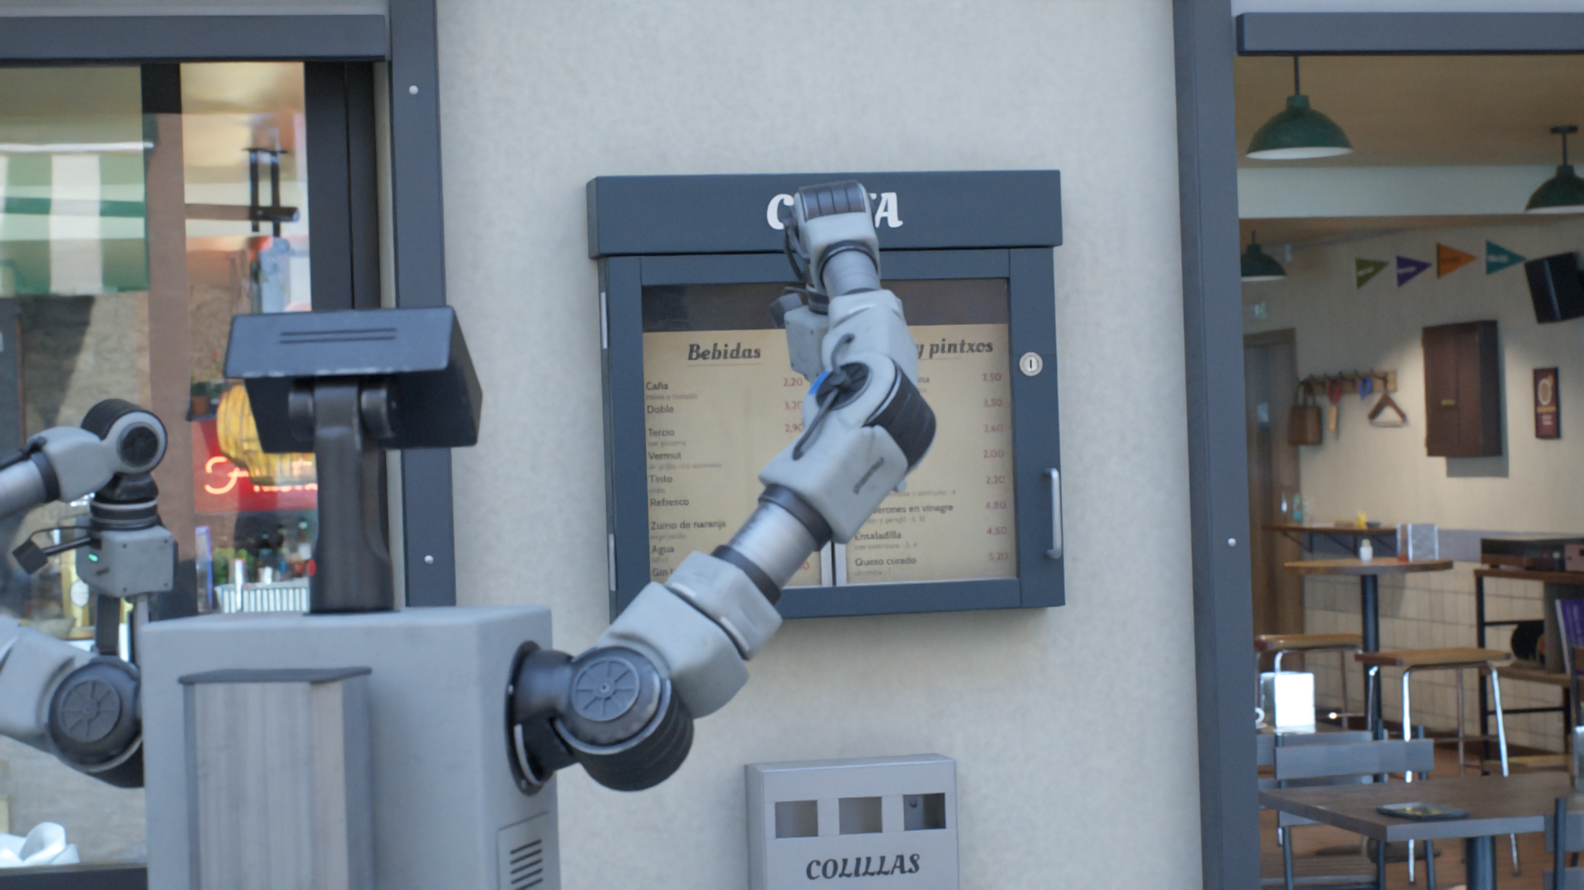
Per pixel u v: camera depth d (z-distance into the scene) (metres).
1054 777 3.477
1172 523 3.509
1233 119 3.469
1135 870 3.495
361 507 2.512
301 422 2.522
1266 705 8.109
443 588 3.277
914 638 3.444
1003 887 3.463
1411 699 15.058
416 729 2.421
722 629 2.495
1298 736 7.267
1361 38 3.484
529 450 3.356
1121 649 3.495
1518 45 3.524
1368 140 11.454
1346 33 3.480
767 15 3.417
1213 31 3.465
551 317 3.363
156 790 2.476
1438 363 14.397
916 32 3.453
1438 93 9.950
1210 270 3.461
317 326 2.535
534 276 3.359
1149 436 3.505
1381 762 7.023
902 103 3.448
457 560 3.338
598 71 3.377
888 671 3.438
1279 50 3.464
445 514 3.278
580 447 3.368
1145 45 3.509
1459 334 14.143
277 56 3.230
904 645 3.442
